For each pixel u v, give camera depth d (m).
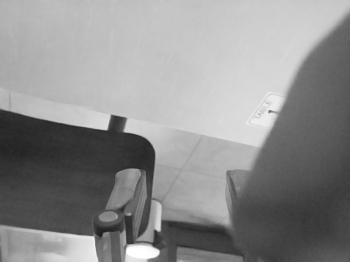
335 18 0.363
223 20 0.368
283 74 0.419
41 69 0.422
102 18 0.370
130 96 0.451
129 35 0.384
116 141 0.696
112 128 0.737
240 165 1.863
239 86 0.434
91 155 0.674
